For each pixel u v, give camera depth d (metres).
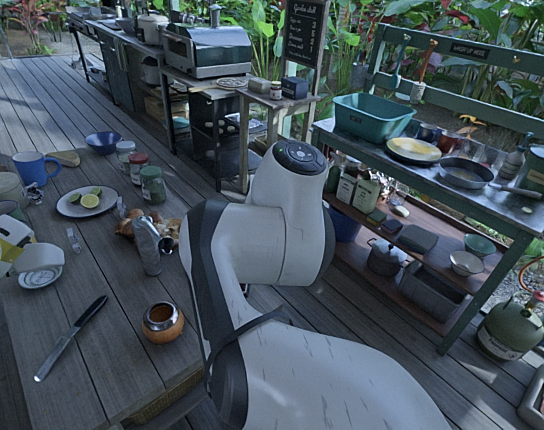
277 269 0.355
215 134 2.323
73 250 0.925
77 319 0.751
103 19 3.827
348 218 1.907
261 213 0.363
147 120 3.354
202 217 0.334
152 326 0.668
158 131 3.498
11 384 1.352
